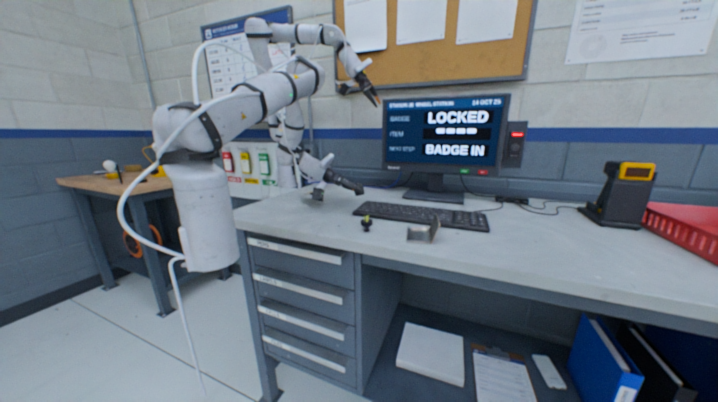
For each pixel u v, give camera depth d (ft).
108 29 5.712
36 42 4.762
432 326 4.036
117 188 4.225
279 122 3.914
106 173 5.210
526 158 3.387
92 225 5.551
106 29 5.680
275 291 2.754
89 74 5.501
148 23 5.460
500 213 2.738
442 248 1.883
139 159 6.546
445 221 2.319
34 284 5.056
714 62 2.514
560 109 3.105
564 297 1.643
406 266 2.045
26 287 4.960
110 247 6.158
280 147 2.831
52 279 5.286
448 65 3.384
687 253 1.809
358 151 4.323
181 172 1.389
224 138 1.464
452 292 4.342
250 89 1.646
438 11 3.259
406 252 1.846
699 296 1.318
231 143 5.332
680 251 1.841
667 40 2.595
